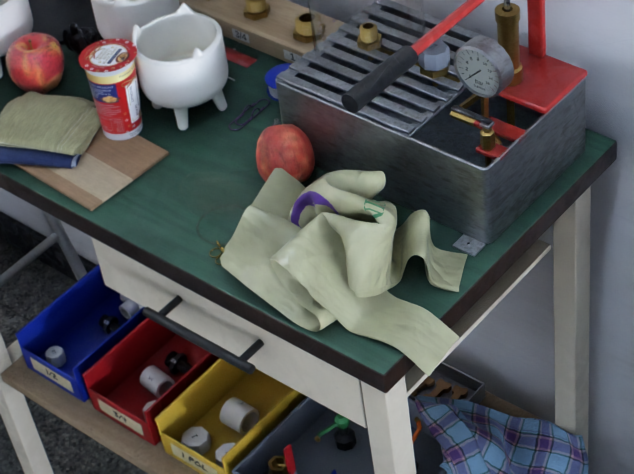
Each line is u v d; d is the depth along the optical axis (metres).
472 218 1.695
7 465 2.645
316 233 1.623
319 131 1.761
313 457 2.189
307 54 1.781
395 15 1.833
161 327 2.325
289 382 1.758
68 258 2.737
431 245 1.686
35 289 2.961
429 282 1.654
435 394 2.260
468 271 1.682
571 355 2.056
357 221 1.597
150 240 1.726
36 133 1.822
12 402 2.365
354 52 1.864
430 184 1.701
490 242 1.709
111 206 1.769
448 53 1.738
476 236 1.711
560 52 1.833
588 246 1.945
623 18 1.740
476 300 1.687
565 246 1.923
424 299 1.653
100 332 2.371
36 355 2.279
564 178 1.790
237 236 1.660
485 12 1.864
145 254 1.719
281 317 1.637
